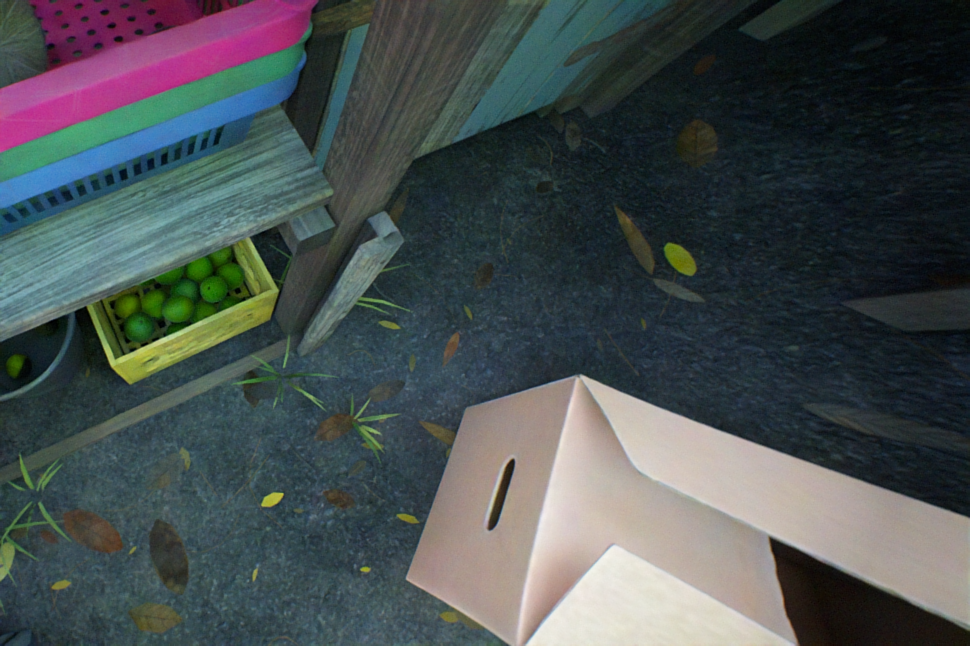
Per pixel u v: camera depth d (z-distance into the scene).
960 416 0.862
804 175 0.995
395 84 0.316
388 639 0.732
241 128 0.450
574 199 0.986
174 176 0.466
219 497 0.800
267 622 0.740
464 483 0.721
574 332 0.893
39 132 0.307
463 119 0.836
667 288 0.920
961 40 1.064
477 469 0.702
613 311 0.907
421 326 0.896
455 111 0.796
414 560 0.759
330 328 0.746
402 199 0.980
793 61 1.076
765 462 0.521
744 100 1.054
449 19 0.262
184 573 0.761
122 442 0.828
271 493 0.803
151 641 0.731
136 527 0.785
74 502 0.796
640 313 0.906
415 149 0.396
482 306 0.909
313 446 0.827
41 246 0.442
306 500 0.799
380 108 0.343
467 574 0.600
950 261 0.937
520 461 0.603
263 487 0.806
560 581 0.499
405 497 0.801
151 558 0.767
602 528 0.515
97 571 0.763
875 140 1.012
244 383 0.859
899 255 0.941
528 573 0.501
